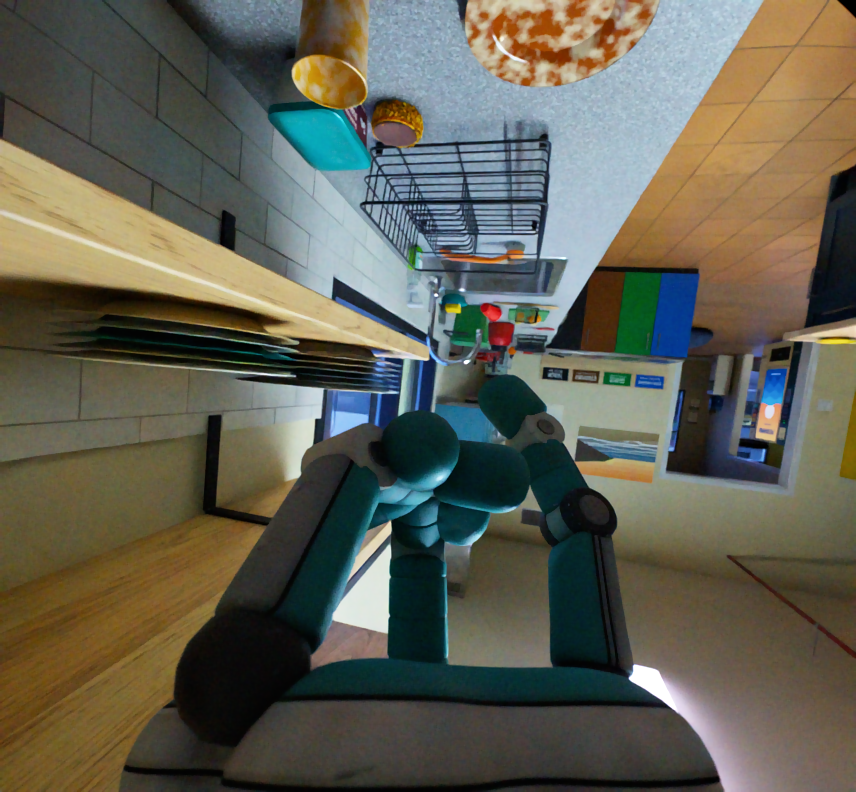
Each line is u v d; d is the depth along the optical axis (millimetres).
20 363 385
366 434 100
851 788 1879
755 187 2361
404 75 565
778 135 1905
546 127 647
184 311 316
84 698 280
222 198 605
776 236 2982
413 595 130
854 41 1352
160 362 292
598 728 56
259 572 68
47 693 281
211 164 578
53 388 415
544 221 715
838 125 1797
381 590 1796
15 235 167
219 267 244
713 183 2358
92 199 170
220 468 695
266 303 293
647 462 4374
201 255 230
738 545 4214
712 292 4555
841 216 2088
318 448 102
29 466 416
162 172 505
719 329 6612
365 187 910
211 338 328
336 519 80
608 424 4454
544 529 138
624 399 4403
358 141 601
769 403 6929
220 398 653
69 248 180
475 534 133
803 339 2206
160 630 356
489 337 2591
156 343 311
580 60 495
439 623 129
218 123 581
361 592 1525
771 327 6100
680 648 2944
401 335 624
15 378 383
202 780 61
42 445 412
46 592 397
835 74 1522
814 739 2213
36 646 324
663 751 54
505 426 154
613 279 3947
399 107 616
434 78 565
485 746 52
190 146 540
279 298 307
